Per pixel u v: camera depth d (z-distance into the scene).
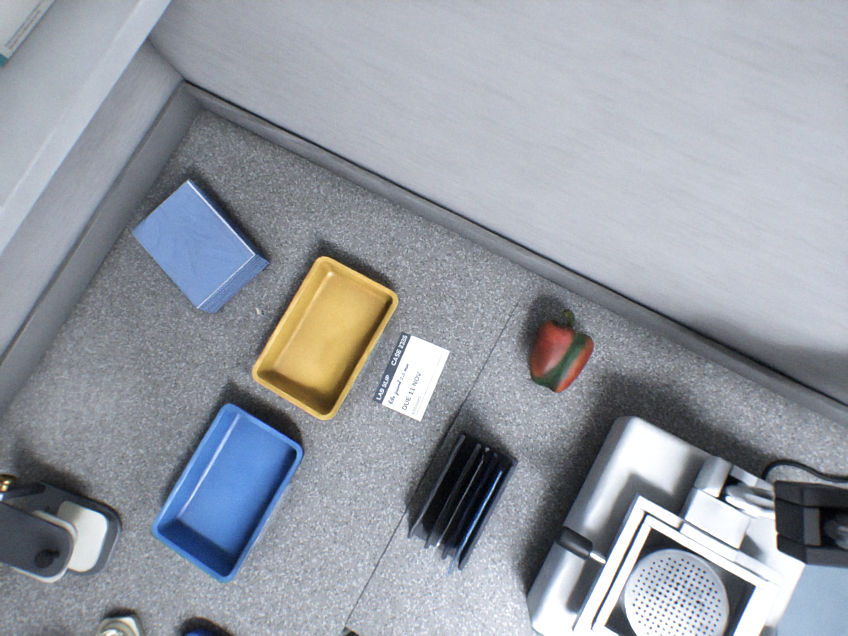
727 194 0.402
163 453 0.817
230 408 0.776
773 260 0.455
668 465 0.653
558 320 0.794
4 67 0.415
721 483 0.599
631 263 0.620
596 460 0.727
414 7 0.387
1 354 0.808
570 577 0.641
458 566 0.694
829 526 0.414
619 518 0.647
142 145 0.849
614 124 0.394
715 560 0.594
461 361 0.798
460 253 0.828
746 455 0.736
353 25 0.453
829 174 0.329
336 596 0.755
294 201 0.871
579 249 0.664
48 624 0.788
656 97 0.345
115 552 0.797
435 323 0.812
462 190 0.683
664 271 0.593
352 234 0.851
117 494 0.812
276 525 0.781
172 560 0.787
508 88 0.421
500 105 0.450
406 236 0.841
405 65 0.469
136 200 0.886
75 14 0.417
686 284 0.595
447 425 0.783
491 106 0.459
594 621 0.598
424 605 0.742
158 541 0.794
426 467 0.775
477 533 0.696
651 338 0.777
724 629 0.591
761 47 0.272
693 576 0.603
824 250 0.404
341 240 0.851
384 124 0.615
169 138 0.886
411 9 0.391
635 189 0.463
